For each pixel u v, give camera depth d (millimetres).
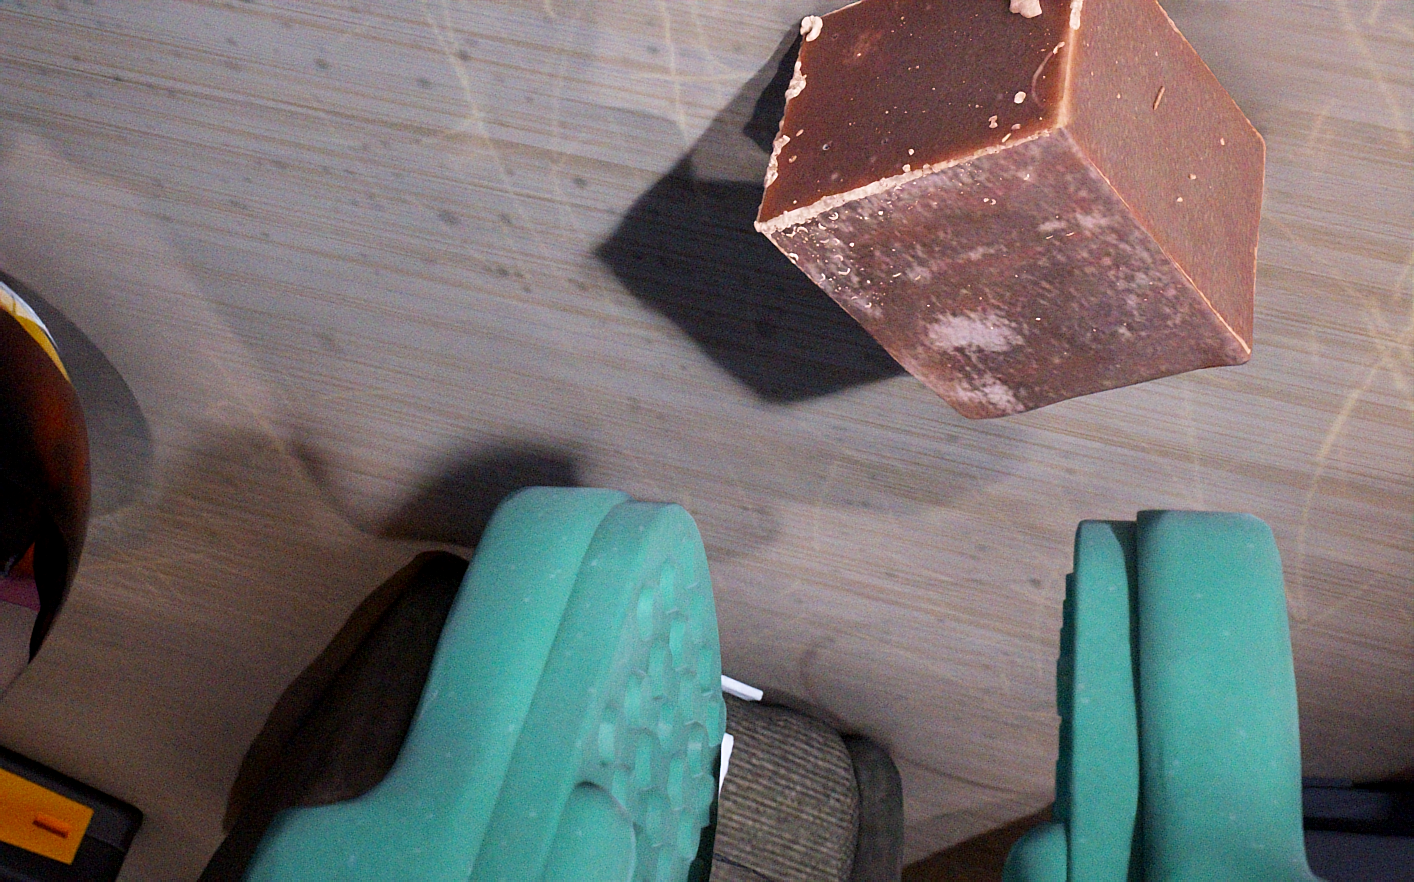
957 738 300
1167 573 89
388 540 297
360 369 252
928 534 246
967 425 221
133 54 205
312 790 267
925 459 230
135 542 329
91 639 383
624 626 92
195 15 196
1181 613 87
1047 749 293
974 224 148
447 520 285
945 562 251
